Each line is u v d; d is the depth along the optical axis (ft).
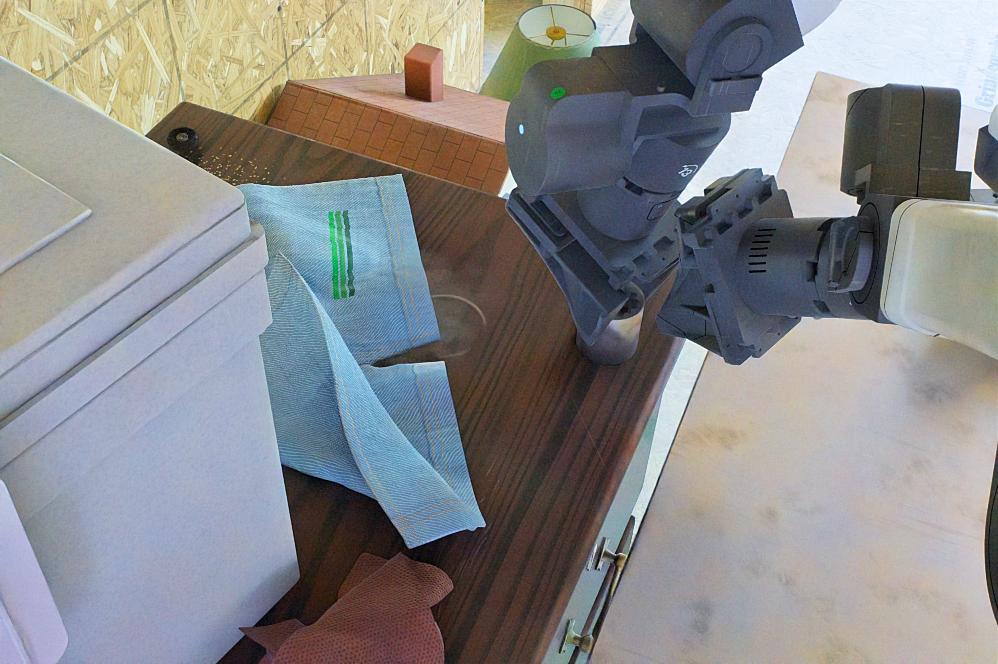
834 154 3.400
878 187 1.891
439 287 2.828
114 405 1.505
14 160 1.574
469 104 5.202
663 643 2.284
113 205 1.516
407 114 4.522
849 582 2.394
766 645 2.288
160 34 3.831
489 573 2.276
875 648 2.291
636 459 2.971
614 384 2.628
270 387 2.547
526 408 2.571
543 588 2.256
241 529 1.969
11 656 1.486
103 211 1.507
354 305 2.741
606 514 2.399
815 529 2.483
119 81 3.707
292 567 2.196
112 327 1.447
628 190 2.232
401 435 2.431
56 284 1.412
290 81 4.654
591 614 3.264
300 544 2.308
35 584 1.459
